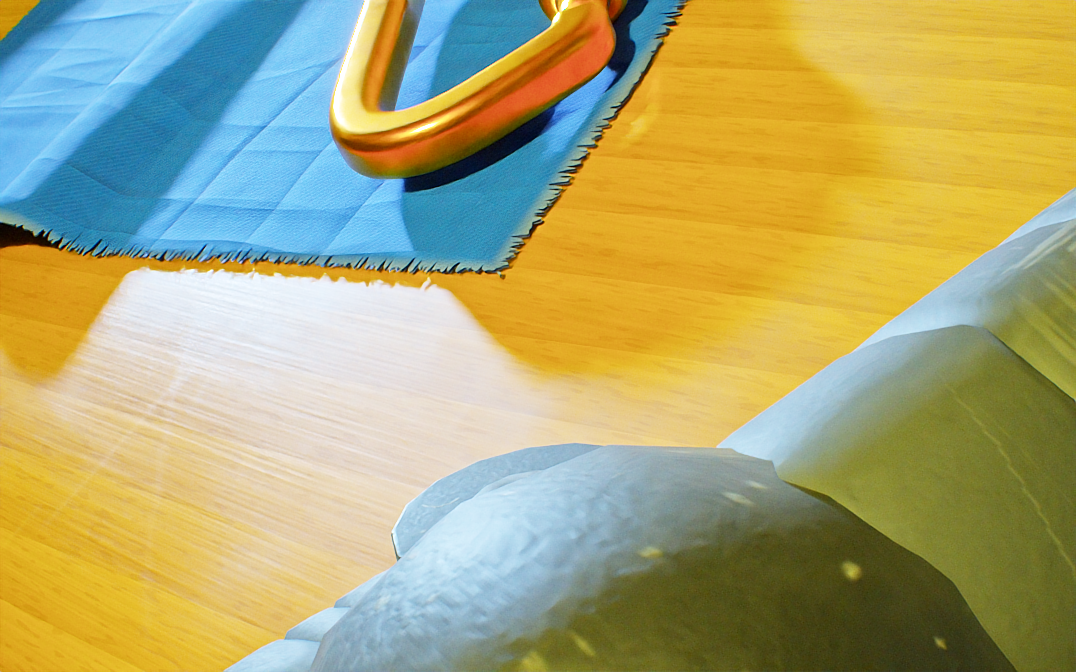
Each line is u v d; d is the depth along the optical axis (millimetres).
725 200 249
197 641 222
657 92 280
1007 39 251
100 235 321
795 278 229
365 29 308
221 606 226
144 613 231
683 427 216
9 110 395
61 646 233
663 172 261
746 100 267
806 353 217
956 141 237
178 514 245
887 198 234
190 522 243
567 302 246
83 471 264
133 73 353
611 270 247
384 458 236
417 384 246
